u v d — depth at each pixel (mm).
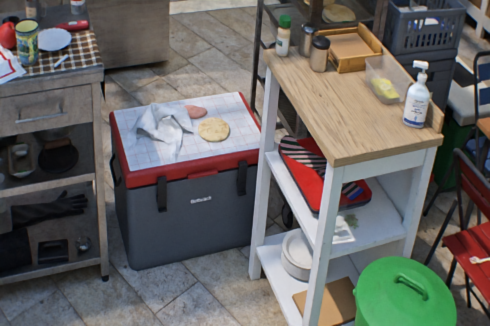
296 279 2631
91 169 2470
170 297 2715
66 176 2424
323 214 2057
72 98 2251
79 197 2898
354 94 2197
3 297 2602
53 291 2662
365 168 2015
